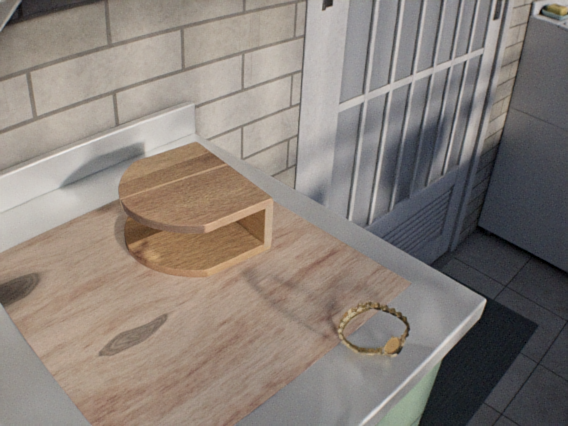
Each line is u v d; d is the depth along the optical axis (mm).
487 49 1544
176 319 530
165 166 630
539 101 1752
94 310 532
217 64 838
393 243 1645
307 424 442
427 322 542
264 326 529
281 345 510
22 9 578
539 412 1440
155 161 639
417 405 653
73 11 628
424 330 533
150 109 783
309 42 961
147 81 758
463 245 2064
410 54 1265
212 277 582
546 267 1972
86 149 714
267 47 898
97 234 631
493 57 1600
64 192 701
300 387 473
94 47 673
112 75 712
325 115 1110
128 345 499
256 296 562
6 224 639
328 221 675
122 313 532
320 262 610
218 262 586
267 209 591
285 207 695
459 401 1472
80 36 651
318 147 1140
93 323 518
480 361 1593
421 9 1209
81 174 725
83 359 481
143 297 552
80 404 441
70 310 530
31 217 653
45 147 684
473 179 1867
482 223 2107
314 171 1167
